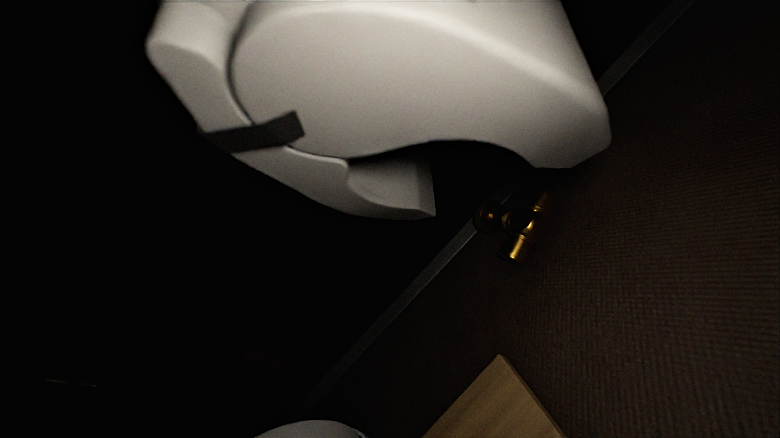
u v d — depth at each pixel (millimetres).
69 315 12805
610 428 151
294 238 3587
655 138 205
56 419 10535
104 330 13145
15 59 10106
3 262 12866
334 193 106
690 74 209
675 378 143
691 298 152
